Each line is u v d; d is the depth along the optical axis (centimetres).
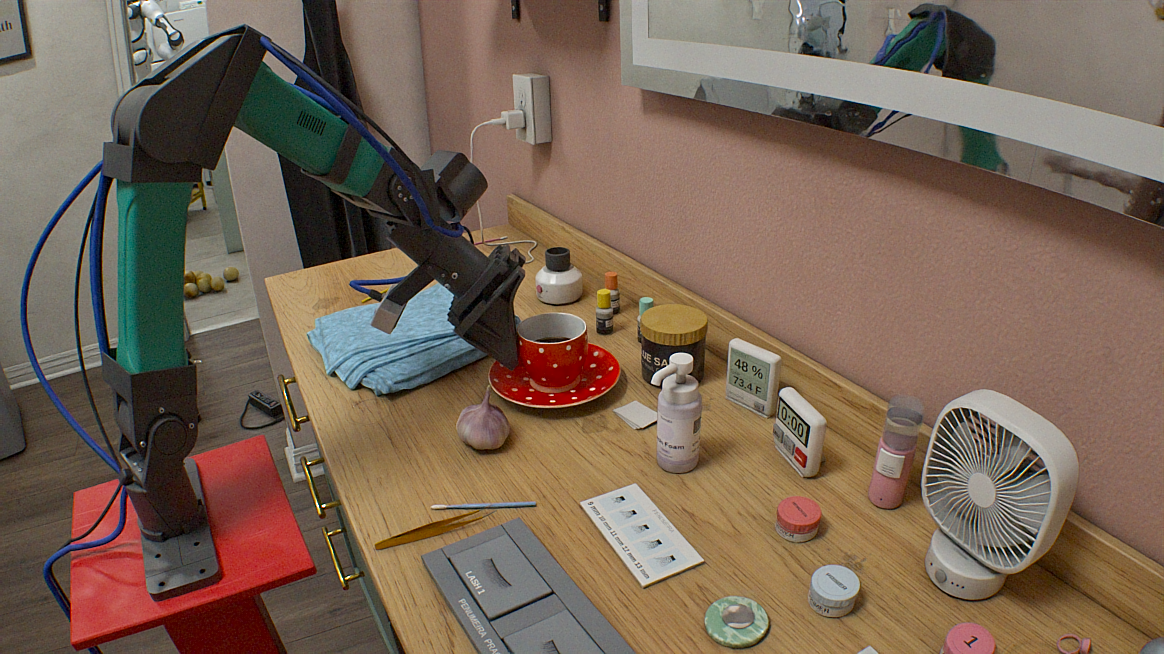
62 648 128.1
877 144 61.7
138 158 47.8
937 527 58.7
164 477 54.5
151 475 53.4
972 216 54.5
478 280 75.5
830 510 62.3
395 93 171.6
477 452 73.1
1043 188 47.8
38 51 206.1
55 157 223.4
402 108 174.0
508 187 141.1
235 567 55.8
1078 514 49.7
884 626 49.3
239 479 67.2
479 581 54.5
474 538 59.6
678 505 64.5
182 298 54.7
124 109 49.1
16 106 208.3
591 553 59.2
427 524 61.7
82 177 231.9
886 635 48.4
